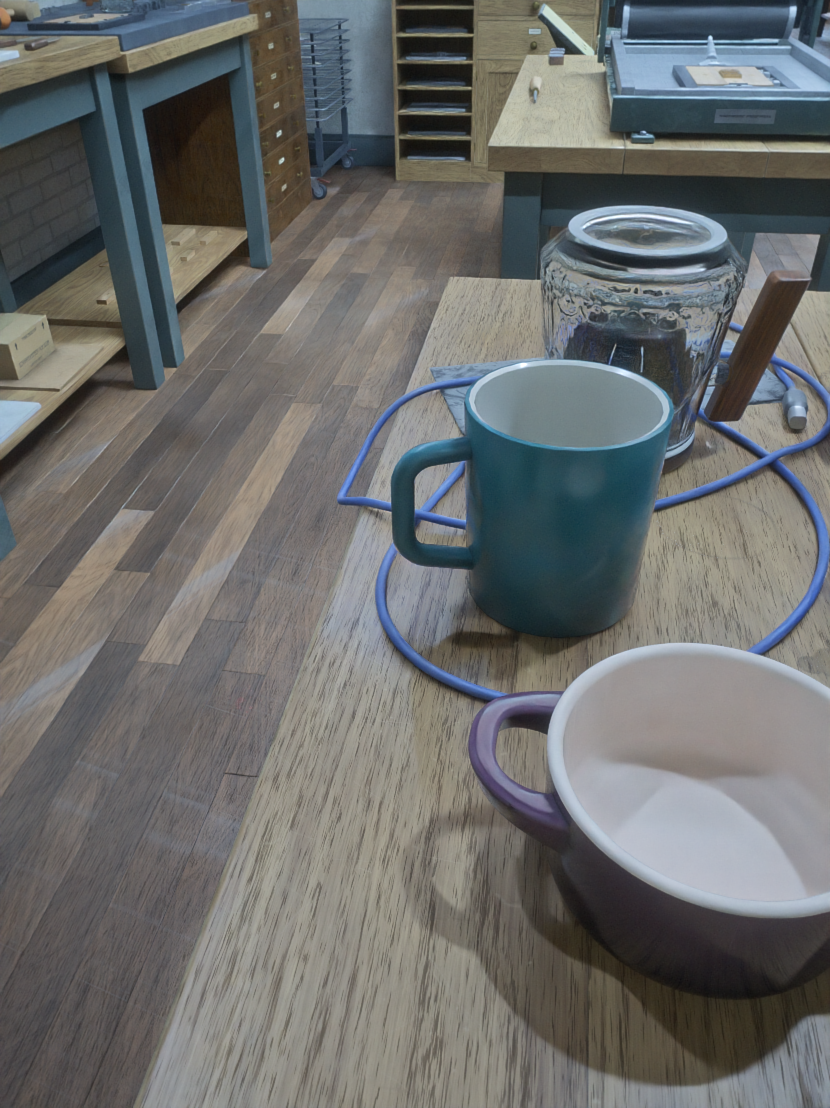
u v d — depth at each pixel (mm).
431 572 413
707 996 245
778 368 582
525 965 258
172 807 1390
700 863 277
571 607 363
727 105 1537
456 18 4492
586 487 328
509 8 4175
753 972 233
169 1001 1141
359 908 273
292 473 2224
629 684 297
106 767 1457
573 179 1626
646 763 309
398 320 3062
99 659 1672
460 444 350
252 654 1677
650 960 243
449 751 324
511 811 253
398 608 392
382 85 4749
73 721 1542
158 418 2479
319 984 254
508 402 385
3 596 1831
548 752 259
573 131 1659
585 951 261
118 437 2390
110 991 1152
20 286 2984
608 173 1569
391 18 4563
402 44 4485
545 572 353
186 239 3378
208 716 1548
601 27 2106
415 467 350
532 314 680
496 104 4423
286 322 3059
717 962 232
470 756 264
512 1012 247
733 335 641
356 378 2679
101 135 2227
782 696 288
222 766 1456
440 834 295
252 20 3072
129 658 1673
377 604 388
